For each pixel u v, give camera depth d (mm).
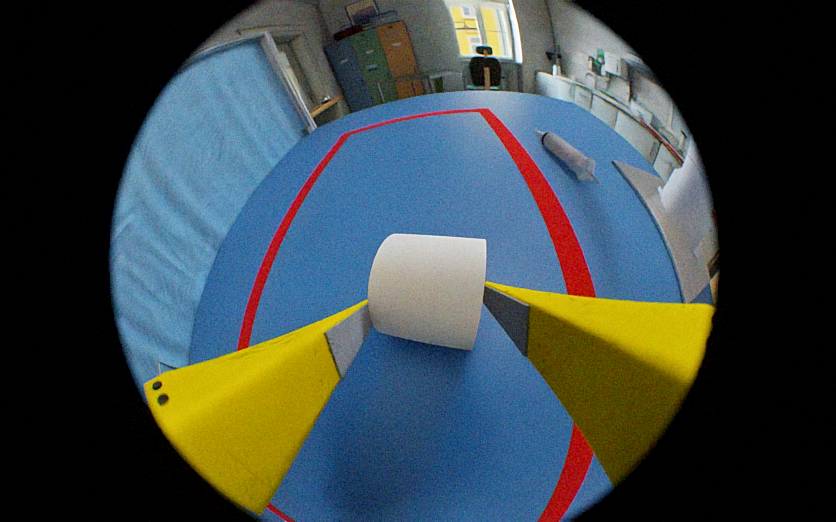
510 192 199
